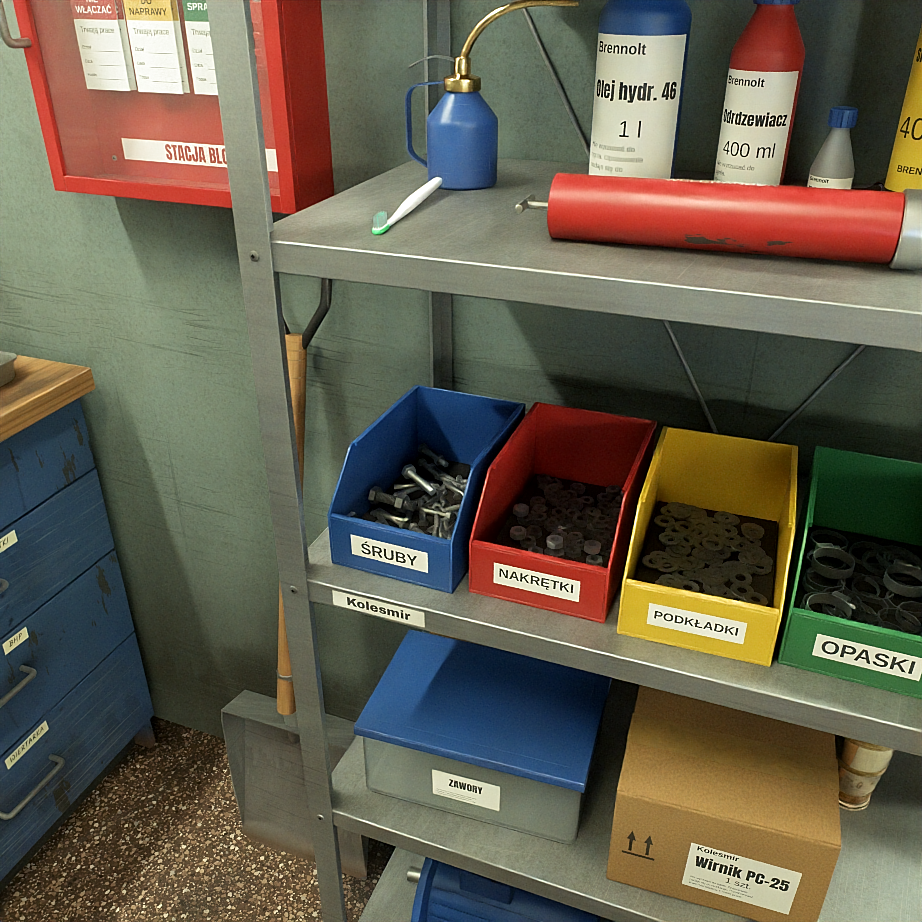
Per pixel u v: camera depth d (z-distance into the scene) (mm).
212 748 1930
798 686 834
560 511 1048
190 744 1940
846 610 872
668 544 977
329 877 1236
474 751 1093
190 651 1851
